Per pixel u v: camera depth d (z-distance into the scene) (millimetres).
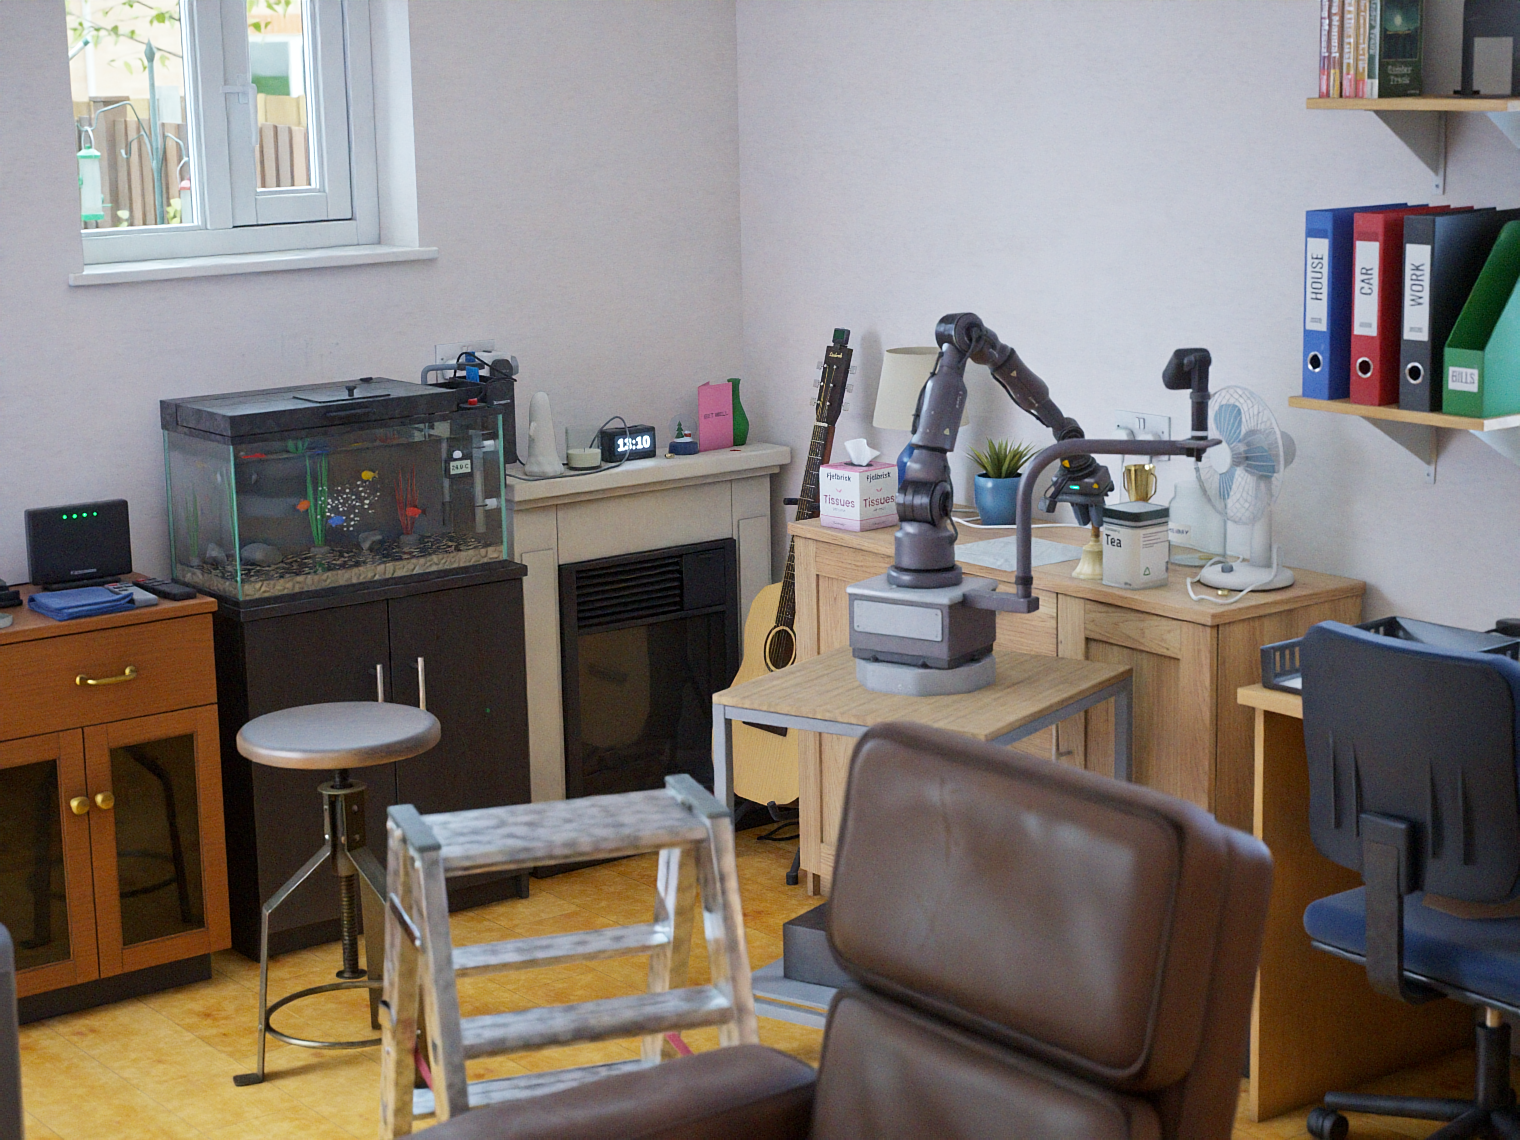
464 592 5520
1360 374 4513
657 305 6145
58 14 5206
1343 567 4941
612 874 5893
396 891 3678
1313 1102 4585
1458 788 3907
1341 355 4581
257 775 5293
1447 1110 4282
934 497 4623
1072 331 5424
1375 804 4037
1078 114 5329
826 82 5937
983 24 5512
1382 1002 4658
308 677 5330
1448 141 4629
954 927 2896
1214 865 2699
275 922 5364
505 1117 2998
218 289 5487
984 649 4697
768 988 4745
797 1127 3127
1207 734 4699
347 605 5361
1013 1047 2873
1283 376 4995
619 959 5355
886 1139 2964
